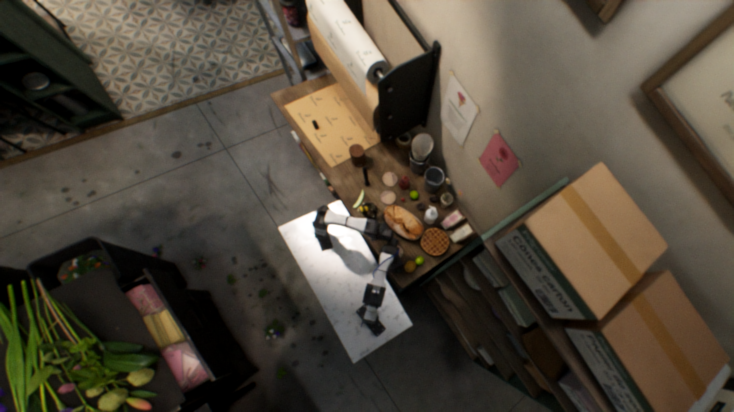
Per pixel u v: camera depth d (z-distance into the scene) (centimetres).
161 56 245.6
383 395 226.0
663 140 68.3
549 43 78.1
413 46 131.7
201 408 147.8
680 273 84.2
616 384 74.0
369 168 173.3
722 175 60.8
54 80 189.9
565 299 70.3
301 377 215.5
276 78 266.0
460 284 141.3
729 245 69.2
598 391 81.2
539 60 83.4
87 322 126.6
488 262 101.6
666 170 71.5
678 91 59.9
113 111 218.0
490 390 246.7
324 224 126.2
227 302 215.3
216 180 233.2
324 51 141.2
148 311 142.1
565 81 80.4
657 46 59.5
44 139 211.5
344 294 161.1
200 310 186.3
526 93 93.8
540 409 253.2
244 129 248.1
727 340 83.7
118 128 224.9
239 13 272.2
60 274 154.9
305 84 176.0
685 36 55.2
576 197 70.5
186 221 221.3
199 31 258.8
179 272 210.9
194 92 245.3
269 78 264.3
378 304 128.2
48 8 233.0
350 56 119.3
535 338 108.5
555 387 108.0
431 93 140.6
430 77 130.9
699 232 73.3
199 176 230.9
